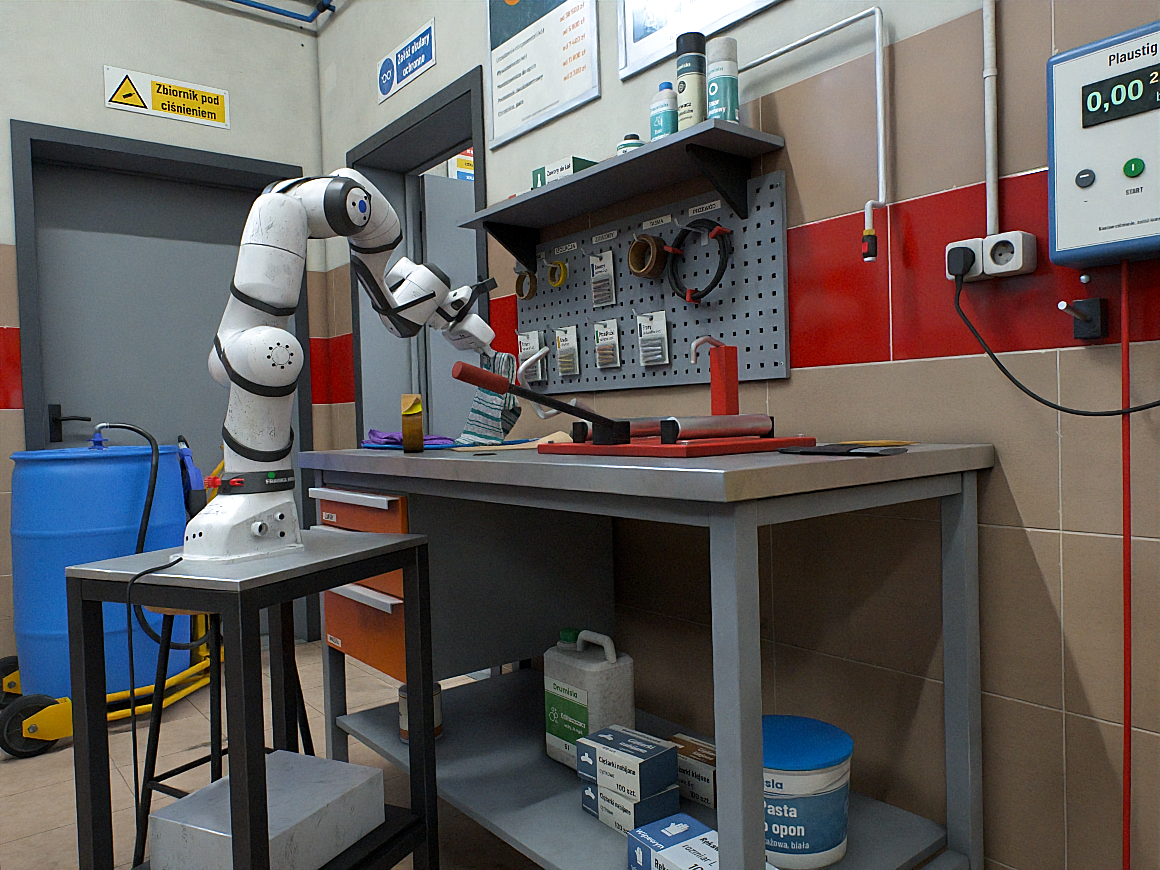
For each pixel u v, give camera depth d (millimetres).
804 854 1359
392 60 3158
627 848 1458
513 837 1510
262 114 3579
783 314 1770
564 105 2336
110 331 3443
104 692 1364
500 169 2622
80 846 1353
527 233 2438
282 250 1438
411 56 3040
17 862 1880
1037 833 1418
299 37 3679
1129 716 1251
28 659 2654
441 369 3671
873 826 1508
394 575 1803
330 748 2155
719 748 1087
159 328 3559
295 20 3668
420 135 3144
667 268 1981
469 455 1639
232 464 1417
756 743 1078
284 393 1400
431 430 3662
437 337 3659
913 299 1555
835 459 1160
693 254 1966
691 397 2010
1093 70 1216
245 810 1192
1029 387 1399
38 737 2484
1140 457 1276
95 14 3187
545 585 2003
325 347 3750
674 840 1354
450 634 1840
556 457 1454
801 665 1788
